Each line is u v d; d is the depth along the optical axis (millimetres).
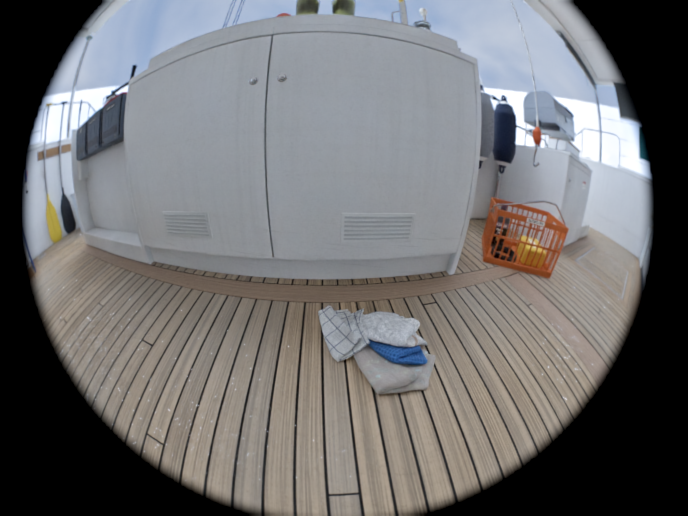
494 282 569
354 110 463
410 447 138
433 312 484
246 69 403
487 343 333
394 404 240
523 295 460
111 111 349
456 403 207
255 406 220
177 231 532
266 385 274
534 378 165
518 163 970
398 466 102
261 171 499
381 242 585
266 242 564
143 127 407
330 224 557
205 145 461
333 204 539
